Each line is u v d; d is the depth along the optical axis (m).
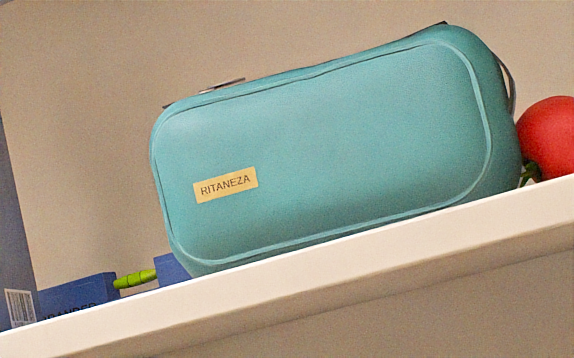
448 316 0.930
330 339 0.965
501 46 0.924
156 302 0.624
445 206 0.676
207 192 0.712
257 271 0.604
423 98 0.678
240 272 0.607
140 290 1.031
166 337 0.708
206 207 0.713
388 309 0.948
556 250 0.845
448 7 0.941
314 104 0.696
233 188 0.706
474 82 0.676
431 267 0.640
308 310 0.834
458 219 0.567
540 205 0.553
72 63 1.067
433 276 0.771
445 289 0.931
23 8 1.089
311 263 0.593
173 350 1.000
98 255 1.048
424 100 0.677
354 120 0.688
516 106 0.917
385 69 0.688
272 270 0.601
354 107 0.688
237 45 1.007
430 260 0.573
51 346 0.647
